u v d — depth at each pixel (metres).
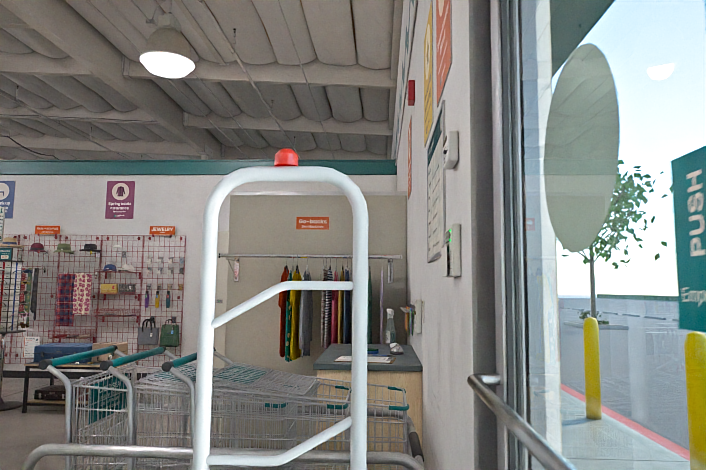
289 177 1.334
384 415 2.560
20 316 7.636
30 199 7.809
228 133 11.822
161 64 5.655
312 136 11.781
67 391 2.024
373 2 5.891
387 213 4.512
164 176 7.746
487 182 1.262
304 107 9.653
